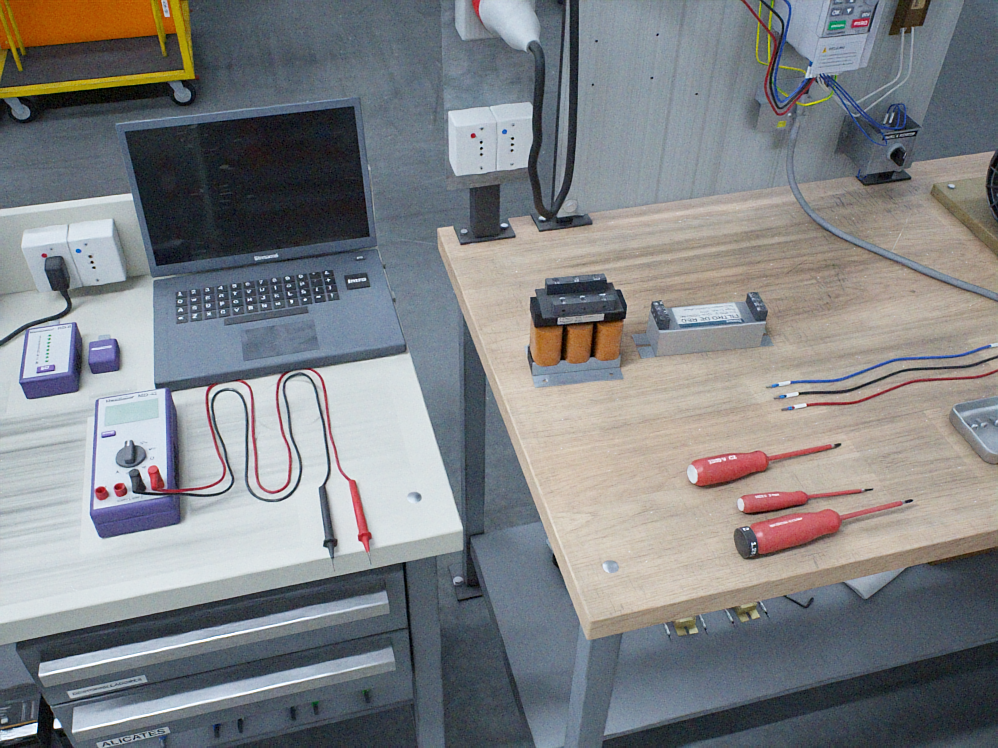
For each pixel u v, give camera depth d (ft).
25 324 4.393
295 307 4.452
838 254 4.928
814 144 5.079
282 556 3.510
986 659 6.555
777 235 5.047
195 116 4.298
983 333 4.480
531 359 4.206
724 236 5.035
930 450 3.931
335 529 3.603
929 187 5.409
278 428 3.982
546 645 5.898
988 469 3.859
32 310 4.527
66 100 12.270
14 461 3.833
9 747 5.224
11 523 3.607
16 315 4.499
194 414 4.036
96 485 3.548
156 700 3.918
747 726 6.182
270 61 13.142
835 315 4.565
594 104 4.579
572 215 4.984
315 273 4.640
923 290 4.715
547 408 4.085
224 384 4.172
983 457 3.874
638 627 3.441
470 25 4.034
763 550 3.486
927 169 5.552
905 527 3.639
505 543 6.462
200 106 12.192
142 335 4.404
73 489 3.731
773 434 3.988
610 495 3.738
